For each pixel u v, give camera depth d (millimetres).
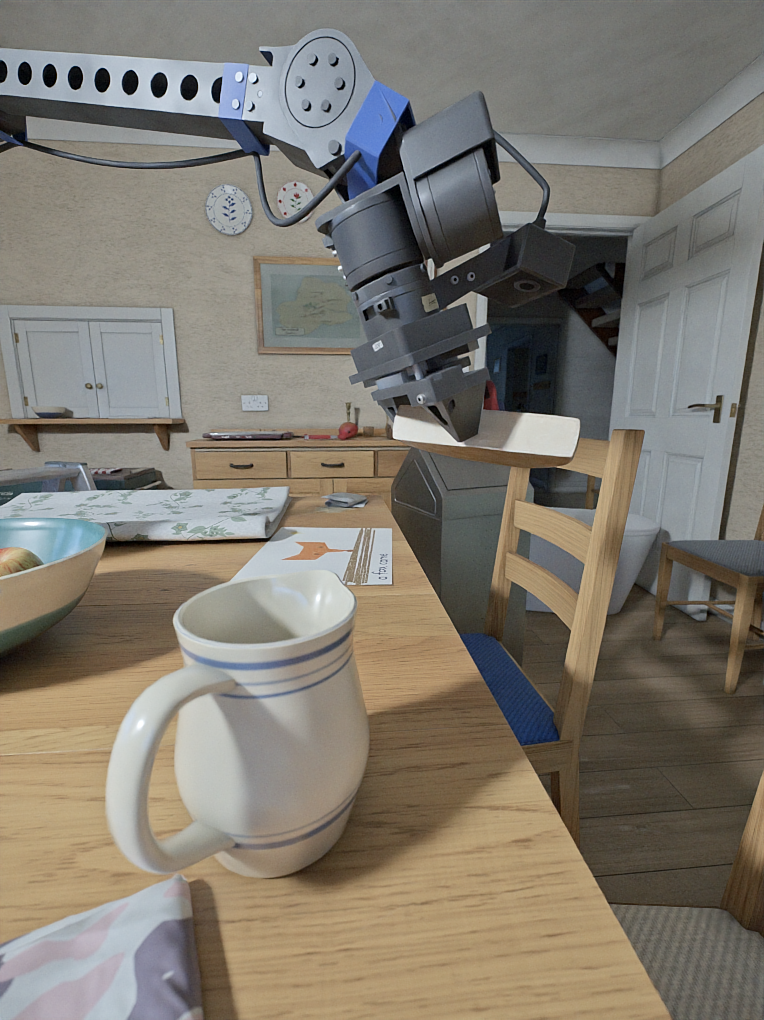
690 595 2210
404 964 180
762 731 1420
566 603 814
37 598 364
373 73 1971
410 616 490
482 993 171
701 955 438
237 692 189
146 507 1024
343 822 224
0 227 2346
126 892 207
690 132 2328
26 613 362
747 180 1865
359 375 361
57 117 401
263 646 183
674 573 2319
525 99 2135
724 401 1994
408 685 365
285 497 1097
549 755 755
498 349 7739
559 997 170
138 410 2583
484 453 353
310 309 2545
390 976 176
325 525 896
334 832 218
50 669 389
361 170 297
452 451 369
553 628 2107
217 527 755
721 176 1996
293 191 2428
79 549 501
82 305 2451
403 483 1350
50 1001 161
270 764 191
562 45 1823
